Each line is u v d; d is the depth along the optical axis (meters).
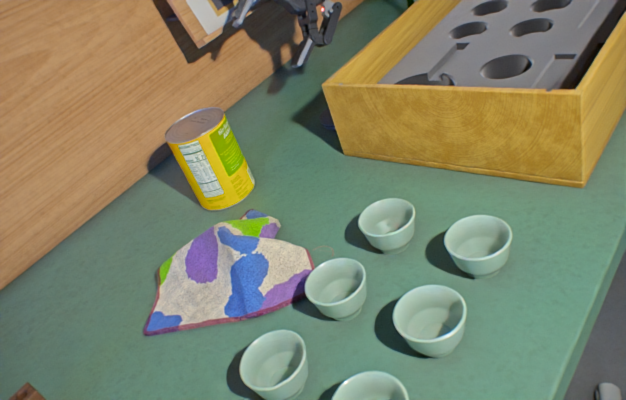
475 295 0.439
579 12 0.666
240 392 0.436
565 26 0.648
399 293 0.466
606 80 0.492
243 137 0.805
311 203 0.614
